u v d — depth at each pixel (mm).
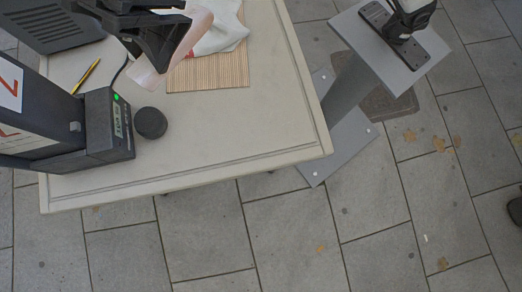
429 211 1162
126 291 1056
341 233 1138
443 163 1222
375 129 1249
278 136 490
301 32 1392
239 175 477
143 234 1124
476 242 1123
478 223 1147
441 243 1123
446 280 1079
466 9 1482
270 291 1072
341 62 1348
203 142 485
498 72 1367
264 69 523
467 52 1399
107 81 514
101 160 427
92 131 387
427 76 1345
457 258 1105
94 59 527
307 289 1075
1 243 1091
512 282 1080
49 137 309
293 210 1163
